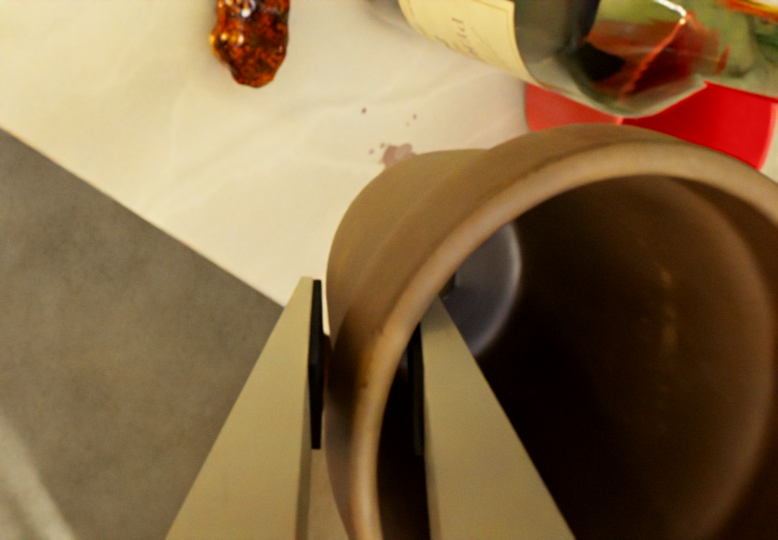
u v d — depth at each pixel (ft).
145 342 5.586
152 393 5.669
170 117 2.021
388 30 2.095
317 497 5.442
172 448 5.782
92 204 5.325
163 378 5.665
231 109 2.050
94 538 5.790
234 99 2.046
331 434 0.781
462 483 0.592
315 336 0.746
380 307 0.736
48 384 5.500
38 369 5.465
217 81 2.029
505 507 0.572
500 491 0.583
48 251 5.325
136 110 2.001
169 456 5.789
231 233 2.113
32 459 5.579
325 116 2.105
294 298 0.788
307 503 0.685
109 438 5.667
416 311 0.714
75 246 5.356
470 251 0.709
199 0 1.981
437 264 0.710
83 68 1.955
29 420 5.521
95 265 5.409
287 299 2.182
